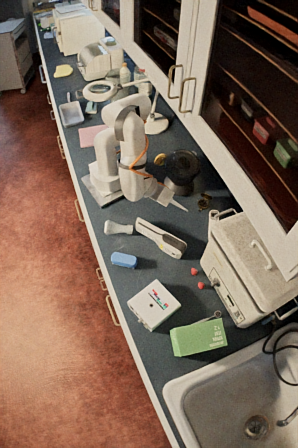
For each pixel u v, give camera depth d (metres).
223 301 1.005
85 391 1.548
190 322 0.986
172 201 1.061
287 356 0.899
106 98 1.245
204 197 1.270
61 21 1.755
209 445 0.874
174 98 0.770
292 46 0.395
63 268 1.996
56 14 1.859
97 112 1.600
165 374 0.884
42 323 1.771
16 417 1.405
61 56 2.030
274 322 0.935
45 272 1.972
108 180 1.203
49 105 3.031
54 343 1.704
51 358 1.648
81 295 1.895
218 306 1.020
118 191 1.268
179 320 0.990
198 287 1.059
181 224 1.207
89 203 1.250
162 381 0.870
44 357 1.648
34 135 2.747
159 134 1.504
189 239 1.169
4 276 1.934
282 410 0.929
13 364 1.600
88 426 1.423
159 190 1.032
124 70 1.677
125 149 0.892
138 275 1.080
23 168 2.499
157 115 1.560
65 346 1.699
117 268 1.092
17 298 1.853
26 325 1.754
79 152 1.418
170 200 1.031
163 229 1.191
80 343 1.717
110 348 1.710
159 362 0.906
